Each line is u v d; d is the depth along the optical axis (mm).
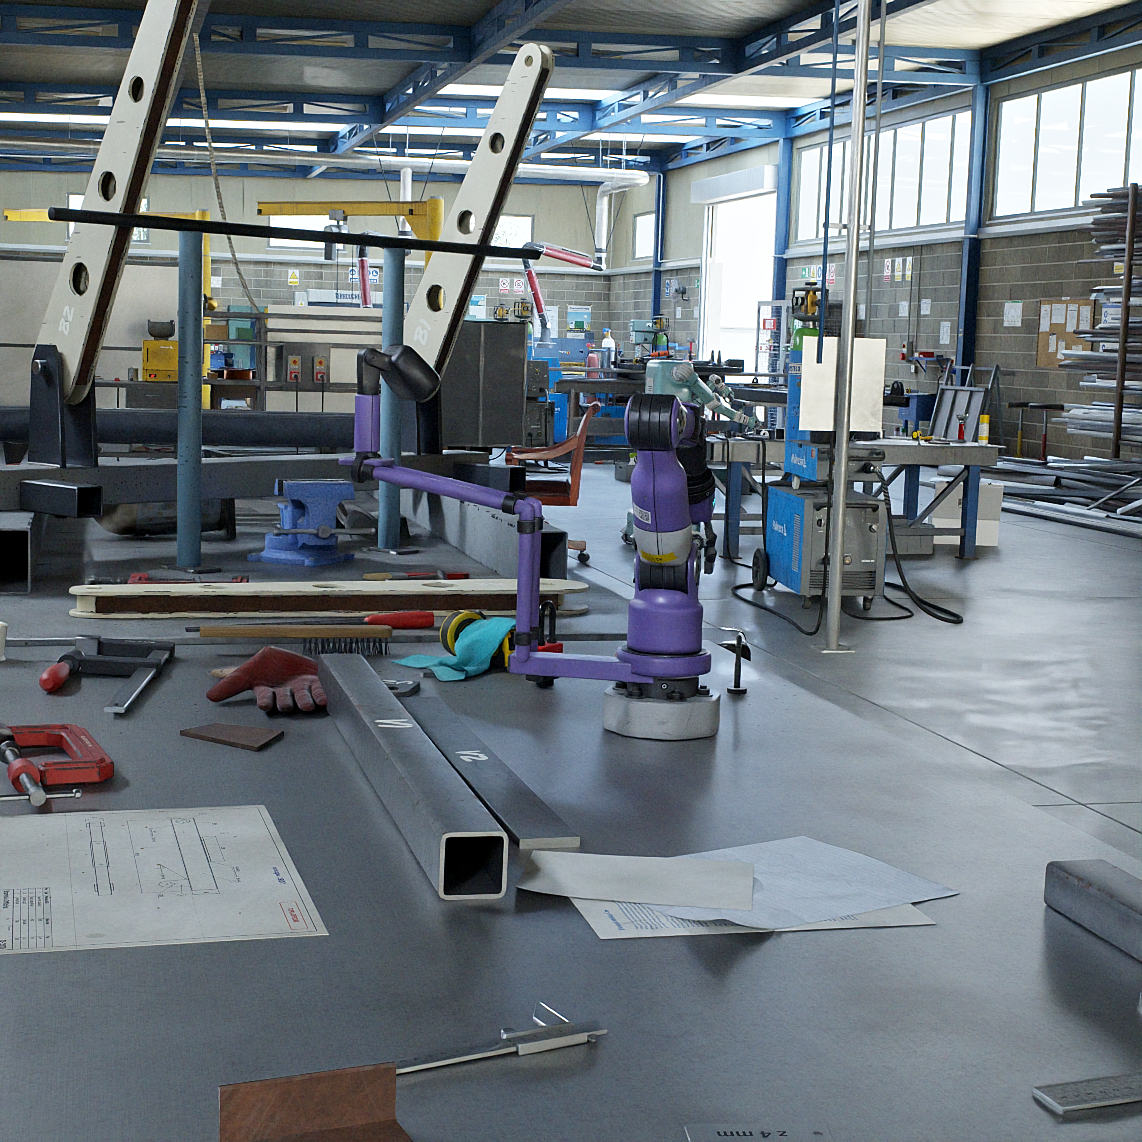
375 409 2361
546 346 31165
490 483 4450
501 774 2017
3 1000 1324
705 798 1980
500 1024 1308
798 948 1495
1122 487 15503
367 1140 1104
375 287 36957
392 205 25966
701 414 21119
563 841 1770
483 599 3235
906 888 1669
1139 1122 1175
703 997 1376
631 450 21323
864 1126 1156
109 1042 1253
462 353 18056
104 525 4206
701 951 1480
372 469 2345
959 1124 1164
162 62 3415
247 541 4258
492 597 3238
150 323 17377
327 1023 1300
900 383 16988
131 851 1708
